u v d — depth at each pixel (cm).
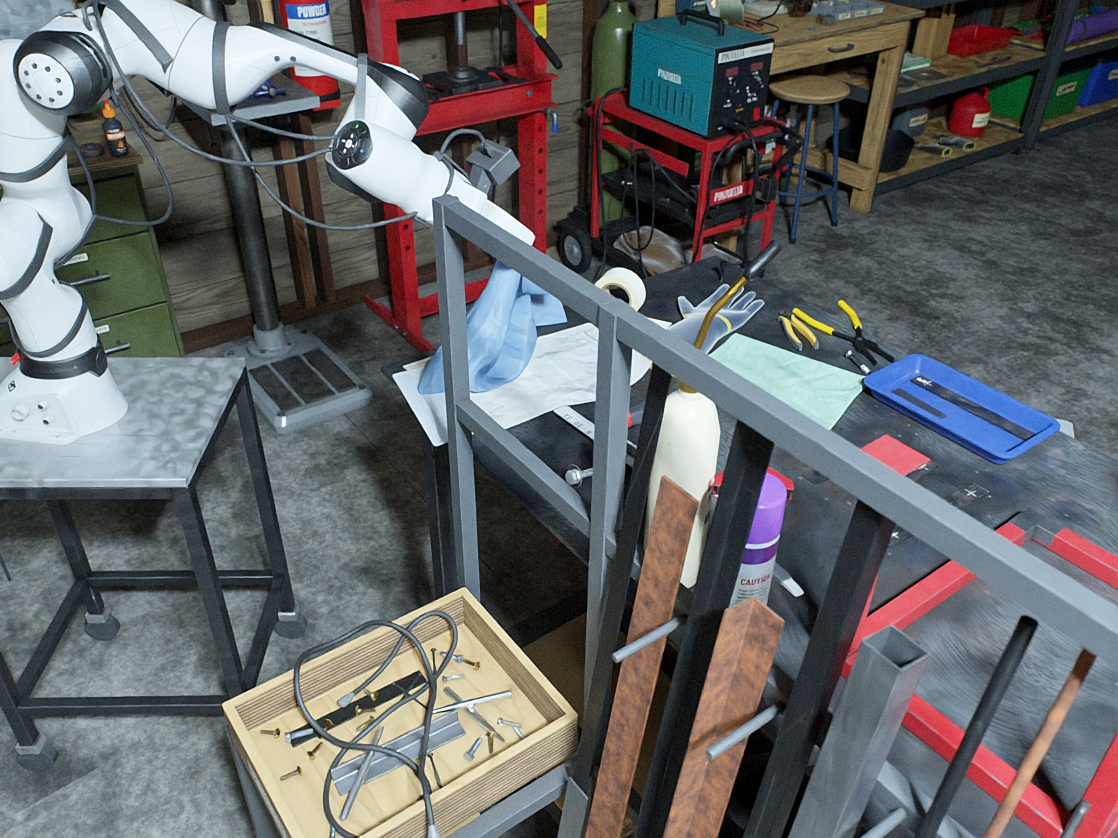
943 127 509.3
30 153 137.5
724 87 306.7
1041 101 497.9
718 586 91.7
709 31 315.5
